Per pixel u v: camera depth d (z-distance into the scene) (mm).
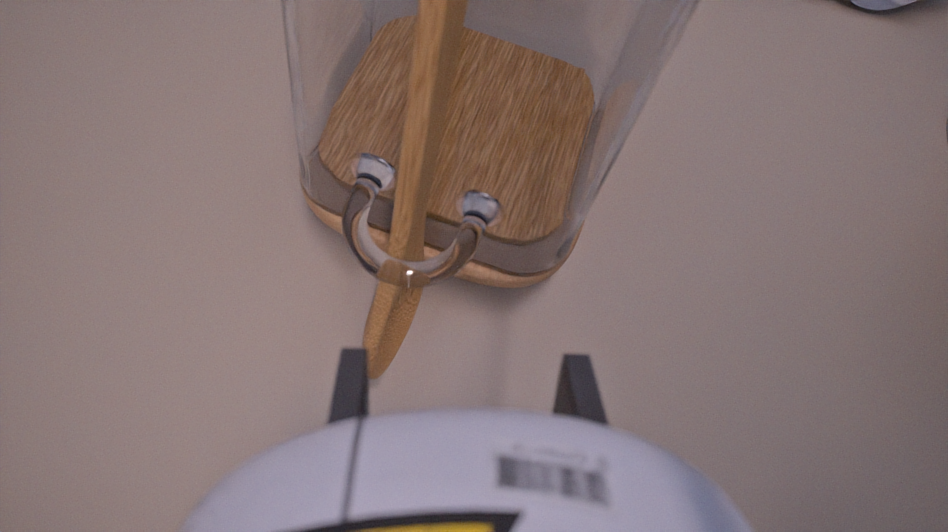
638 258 261
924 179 283
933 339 265
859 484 248
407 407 239
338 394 97
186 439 229
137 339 235
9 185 245
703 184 272
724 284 262
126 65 261
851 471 248
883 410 256
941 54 300
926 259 274
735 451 246
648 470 74
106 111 255
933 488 250
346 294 247
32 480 221
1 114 251
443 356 244
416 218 173
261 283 245
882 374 259
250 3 273
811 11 299
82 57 260
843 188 278
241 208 251
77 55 260
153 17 267
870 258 271
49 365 230
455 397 241
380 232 219
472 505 64
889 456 251
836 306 264
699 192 271
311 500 67
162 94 259
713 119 280
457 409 79
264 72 266
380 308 194
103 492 222
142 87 259
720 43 290
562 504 65
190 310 240
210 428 230
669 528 67
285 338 241
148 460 226
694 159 275
